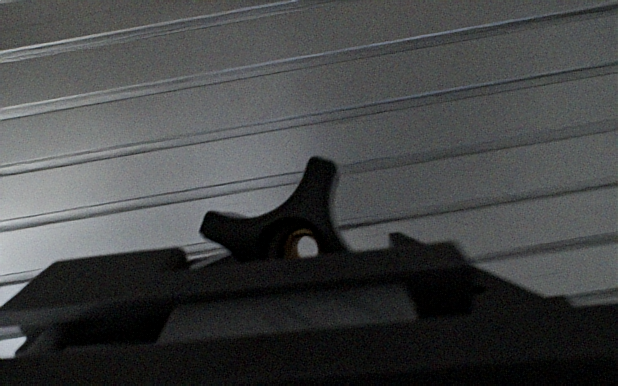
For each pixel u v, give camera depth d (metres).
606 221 0.274
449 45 0.270
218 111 0.275
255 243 0.096
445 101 0.273
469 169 0.274
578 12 0.273
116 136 0.277
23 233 0.282
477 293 0.082
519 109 0.271
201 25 0.284
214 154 0.277
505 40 0.269
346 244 0.100
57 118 0.277
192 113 0.275
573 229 0.275
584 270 0.276
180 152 0.277
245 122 0.275
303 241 0.279
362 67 0.272
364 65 0.272
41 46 0.276
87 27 0.274
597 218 0.274
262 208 0.278
